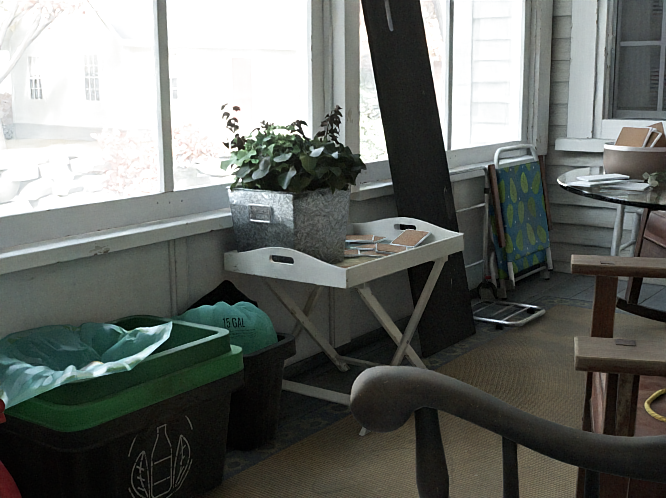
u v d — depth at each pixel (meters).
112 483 1.932
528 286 4.314
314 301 2.946
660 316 3.557
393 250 2.767
